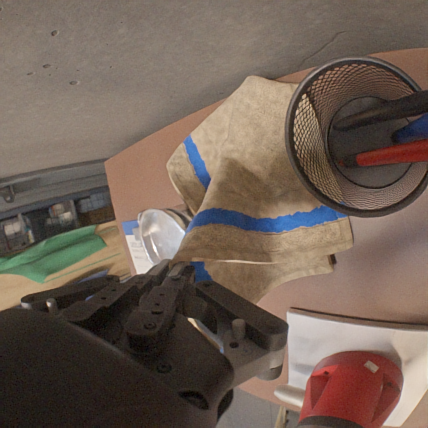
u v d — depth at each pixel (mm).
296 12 112
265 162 223
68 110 204
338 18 113
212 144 264
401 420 153
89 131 303
